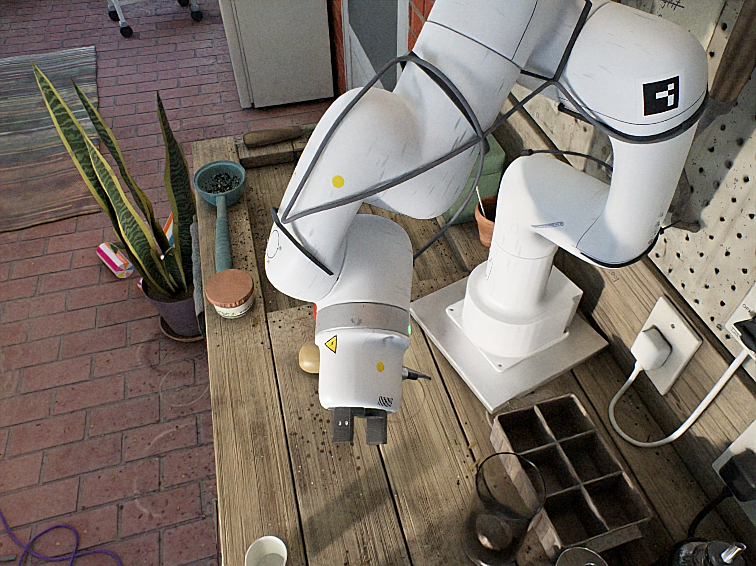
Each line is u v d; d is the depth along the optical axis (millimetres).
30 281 2109
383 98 395
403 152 395
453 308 838
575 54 423
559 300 755
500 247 684
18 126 2798
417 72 403
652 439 715
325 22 2634
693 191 608
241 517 655
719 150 565
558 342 800
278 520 652
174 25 3573
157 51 3339
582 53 420
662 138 422
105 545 1482
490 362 774
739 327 501
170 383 1805
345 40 2508
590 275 818
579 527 641
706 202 599
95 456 1643
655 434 720
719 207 579
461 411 743
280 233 427
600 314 813
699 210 605
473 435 720
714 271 602
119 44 3403
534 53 435
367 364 427
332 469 692
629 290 734
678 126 419
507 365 769
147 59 3273
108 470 1615
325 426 731
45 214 2349
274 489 676
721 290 598
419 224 1036
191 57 3287
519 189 618
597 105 429
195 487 1577
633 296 728
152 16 3660
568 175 599
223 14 2497
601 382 771
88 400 1767
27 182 2499
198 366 1847
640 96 404
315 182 400
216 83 3087
